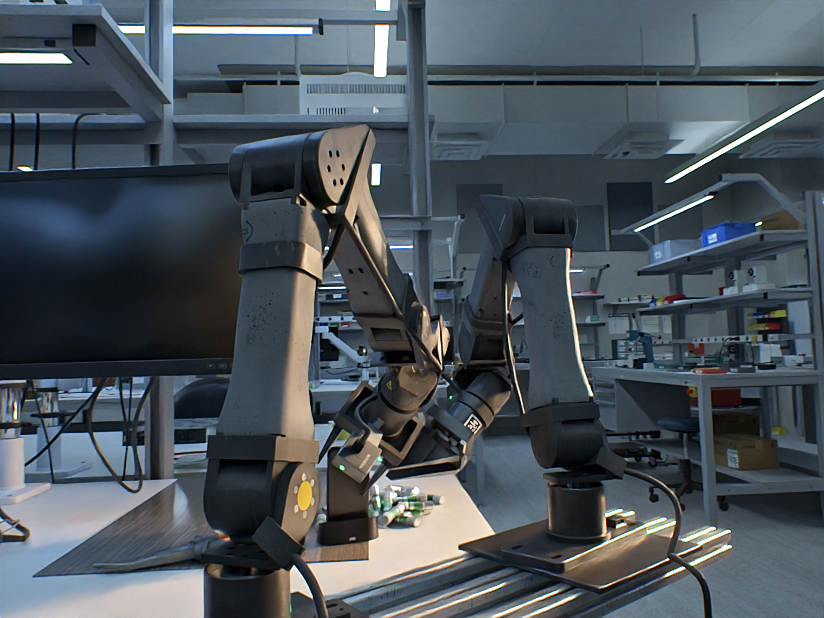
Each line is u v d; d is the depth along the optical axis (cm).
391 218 143.8
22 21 106.0
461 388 99.9
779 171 759.7
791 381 372.4
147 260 106.9
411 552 82.3
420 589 63.5
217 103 608.0
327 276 816.6
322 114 161.5
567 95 618.9
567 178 847.4
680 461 544.2
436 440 91.6
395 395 77.2
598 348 829.3
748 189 821.9
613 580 60.3
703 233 449.4
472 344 95.9
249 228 52.6
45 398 145.3
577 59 596.2
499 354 97.8
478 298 92.2
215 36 534.7
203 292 105.8
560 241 77.6
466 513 101.1
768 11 519.2
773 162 770.4
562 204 79.6
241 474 47.1
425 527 93.7
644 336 536.3
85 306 106.3
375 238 65.6
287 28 188.2
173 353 104.8
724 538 76.5
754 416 505.3
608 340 836.1
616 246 842.7
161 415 137.8
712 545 74.6
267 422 47.3
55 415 145.5
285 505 45.6
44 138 151.3
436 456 89.5
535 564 64.3
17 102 132.9
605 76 527.8
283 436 47.5
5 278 107.4
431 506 99.0
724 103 629.4
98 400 432.6
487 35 546.2
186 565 78.9
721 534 76.2
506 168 842.6
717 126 641.0
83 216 108.2
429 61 592.1
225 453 47.6
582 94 620.0
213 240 106.9
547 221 78.1
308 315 52.2
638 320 840.7
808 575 298.7
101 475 143.5
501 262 81.2
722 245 419.6
